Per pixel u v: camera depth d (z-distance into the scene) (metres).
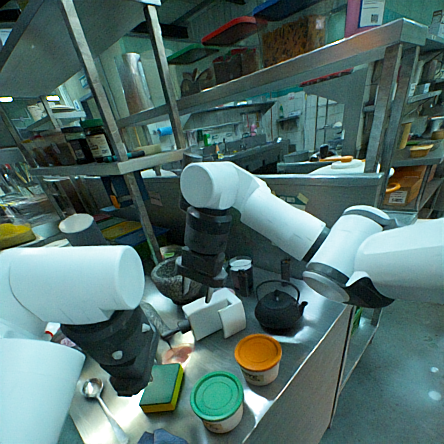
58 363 0.184
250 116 5.208
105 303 0.225
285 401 0.540
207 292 0.543
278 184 0.698
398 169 2.473
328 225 0.663
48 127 2.021
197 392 0.448
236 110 4.892
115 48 3.389
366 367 1.464
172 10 5.514
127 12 0.648
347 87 2.017
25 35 0.670
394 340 1.598
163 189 1.102
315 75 0.651
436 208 2.914
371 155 0.574
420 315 1.746
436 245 0.221
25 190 2.311
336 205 0.621
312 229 0.369
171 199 1.100
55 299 0.220
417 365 1.428
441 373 1.369
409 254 0.245
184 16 5.795
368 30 0.470
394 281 0.268
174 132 0.788
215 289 0.846
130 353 0.310
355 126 2.014
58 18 0.617
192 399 0.432
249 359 0.493
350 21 0.513
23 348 0.175
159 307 0.806
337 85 2.052
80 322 0.251
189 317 0.598
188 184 0.383
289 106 5.561
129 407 0.514
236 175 0.430
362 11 0.497
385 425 1.191
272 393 0.492
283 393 0.500
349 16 0.511
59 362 0.185
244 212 0.396
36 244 1.277
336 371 0.873
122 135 1.216
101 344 0.271
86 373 0.611
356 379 1.410
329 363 0.750
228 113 4.773
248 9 5.222
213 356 0.597
